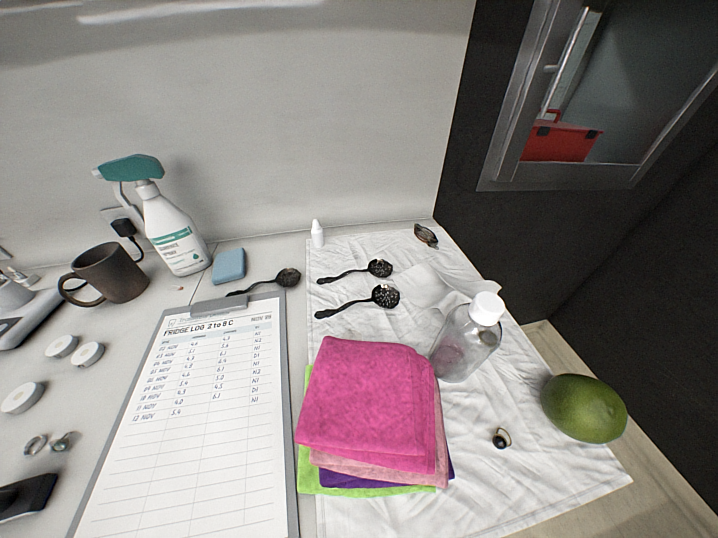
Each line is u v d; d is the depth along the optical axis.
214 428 0.223
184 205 0.434
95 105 0.289
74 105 0.282
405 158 0.449
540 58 0.331
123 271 0.346
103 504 0.168
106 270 0.321
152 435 0.214
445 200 0.544
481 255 0.709
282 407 0.244
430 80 0.352
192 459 0.200
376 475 0.183
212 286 0.397
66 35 0.231
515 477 0.187
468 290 0.358
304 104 0.353
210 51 0.279
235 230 0.500
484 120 0.417
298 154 0.411
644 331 0.752
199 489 0.182
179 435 0.216
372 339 0.315
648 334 0.740
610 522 0.638
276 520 0.168
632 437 0.797
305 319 0.343
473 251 0.689
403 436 0.195
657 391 0.716
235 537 0.159
